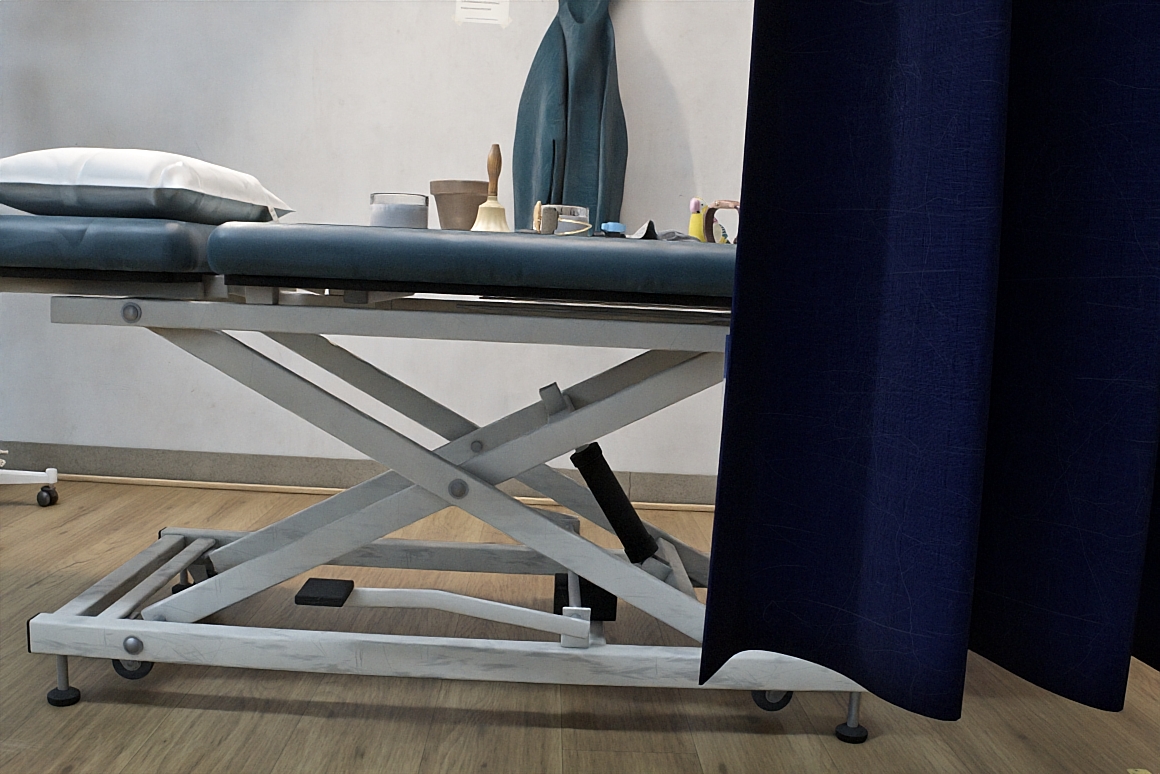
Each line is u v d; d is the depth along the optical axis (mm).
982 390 519
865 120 583
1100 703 553
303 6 2786
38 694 1476
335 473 2926
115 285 1430
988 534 636
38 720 1392
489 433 1854
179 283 1432
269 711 1487
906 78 551
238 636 1438
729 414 570
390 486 1861
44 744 1323
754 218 584
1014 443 616
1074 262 569
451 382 2914
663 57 2824
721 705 1598
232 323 1392
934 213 533
